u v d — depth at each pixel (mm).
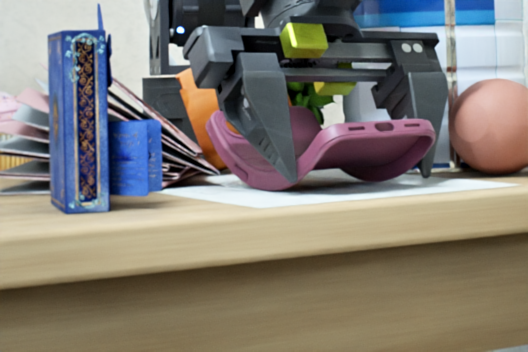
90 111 712
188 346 711
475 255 804
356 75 835
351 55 828
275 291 738
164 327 705
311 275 749
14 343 665
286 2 826
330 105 1436
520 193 779
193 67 792
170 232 670
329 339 753
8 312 665
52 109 753
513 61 932
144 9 1205
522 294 820
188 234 675
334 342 754
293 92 955
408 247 781
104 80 715
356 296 763
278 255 700
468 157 854
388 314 772
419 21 909
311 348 747
